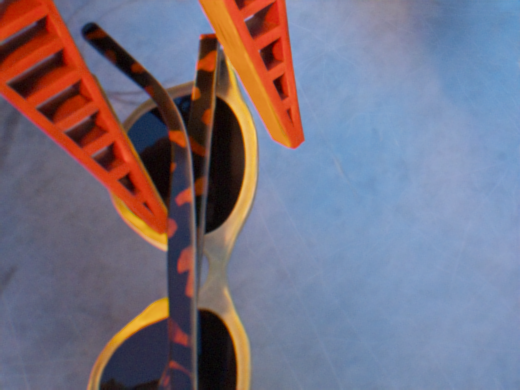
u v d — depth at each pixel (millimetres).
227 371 406
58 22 389
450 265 541
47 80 396
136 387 407
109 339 518
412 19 616
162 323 418
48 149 570
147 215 414
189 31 609
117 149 408
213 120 436
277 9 422
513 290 535
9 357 512
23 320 522
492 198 560
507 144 576
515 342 521
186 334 394
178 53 602
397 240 547
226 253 425
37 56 388
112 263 538
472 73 598
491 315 528
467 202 559
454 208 557
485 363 516
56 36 392
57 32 390
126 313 525
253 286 534
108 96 587
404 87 593
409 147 574
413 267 540
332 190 561
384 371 513
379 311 528
